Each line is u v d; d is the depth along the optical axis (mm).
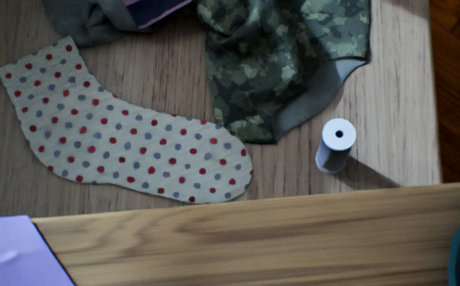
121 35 762
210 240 393
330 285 386
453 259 375
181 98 742
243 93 727
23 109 731
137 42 761
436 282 387
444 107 1239
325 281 387
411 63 756
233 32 735
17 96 739
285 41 723
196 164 717
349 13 769
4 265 387
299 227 396
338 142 669
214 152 718
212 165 716
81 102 737
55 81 743
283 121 734
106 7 739
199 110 738
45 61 750
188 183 710
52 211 705
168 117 733
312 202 400
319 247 393
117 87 745
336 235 395
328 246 393
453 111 1237
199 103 740
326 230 396
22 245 390
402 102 742
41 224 396
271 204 400
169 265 389
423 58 757
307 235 395
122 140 725
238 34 721
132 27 747
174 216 397
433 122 736
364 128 733
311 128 733
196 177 713
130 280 387
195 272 388
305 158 723
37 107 730
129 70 751
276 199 403
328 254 391
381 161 723
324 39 759
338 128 673
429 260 391
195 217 397
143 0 744
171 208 401
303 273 388
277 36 722
